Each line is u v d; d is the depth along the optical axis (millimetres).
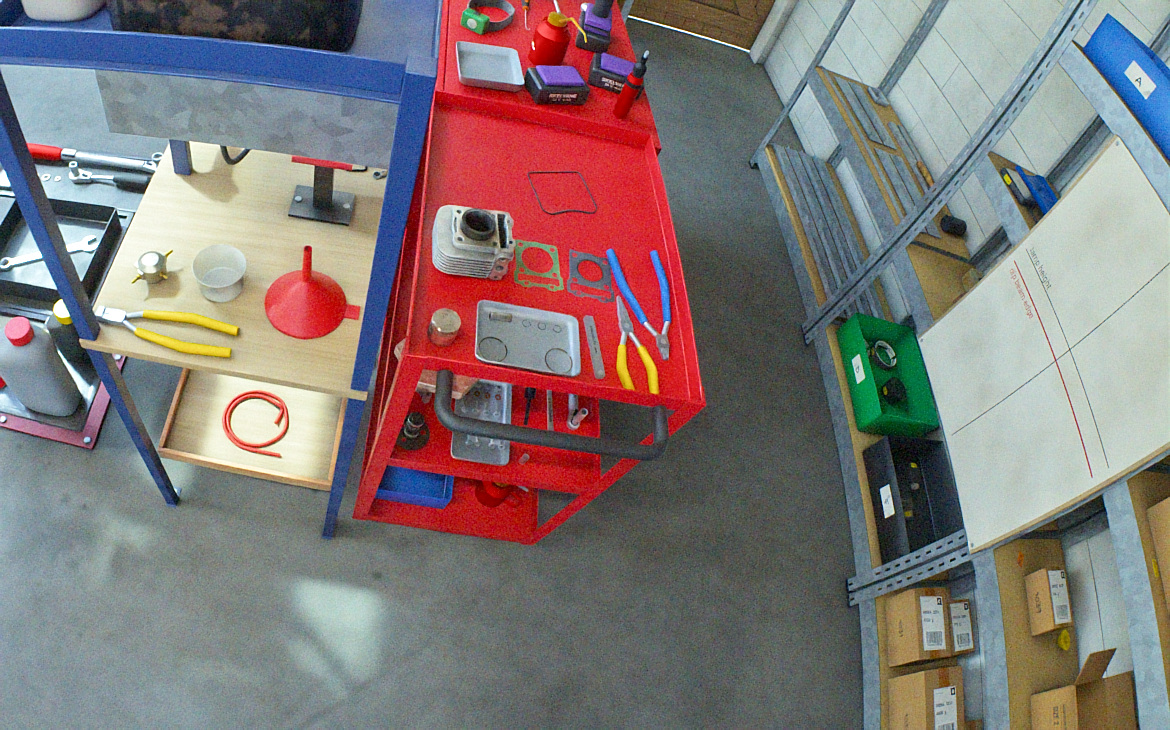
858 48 2077
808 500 1590
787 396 1788
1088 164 954
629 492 1621
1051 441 816
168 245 1018
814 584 1447
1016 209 1003
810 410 1760
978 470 1026
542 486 1118
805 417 1746
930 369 1259
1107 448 657
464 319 895
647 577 1488
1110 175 687
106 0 506
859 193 2087
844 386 1680
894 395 1601
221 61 495
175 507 1578
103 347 916
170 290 970
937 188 1302
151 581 1474
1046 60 861
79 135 2336
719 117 2580
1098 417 694
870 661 1235
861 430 1584
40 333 933
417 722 1306
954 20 1479
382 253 641
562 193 1042
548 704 1321
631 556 1521
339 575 1500
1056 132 1070
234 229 1039
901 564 1236
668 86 2680
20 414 1070
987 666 840
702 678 1332
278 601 1461
